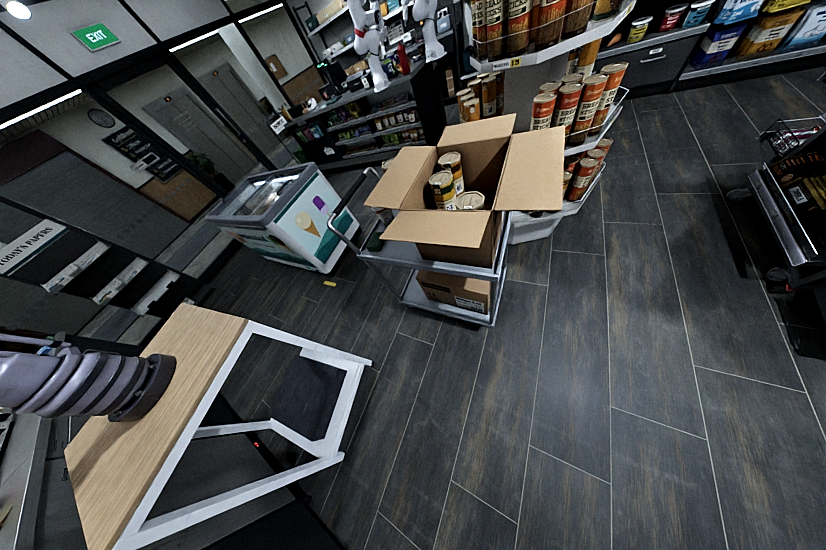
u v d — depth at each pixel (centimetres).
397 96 221.3
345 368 127.6
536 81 83.9
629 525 68.8
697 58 158.9
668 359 87.9
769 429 68.6
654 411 81.3
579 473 79.8
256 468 107.9
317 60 381.1
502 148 62.2
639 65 167.3
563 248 134.0
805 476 61.4
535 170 46.3
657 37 153.2
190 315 79.1
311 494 108.7
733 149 127.5
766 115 131.7
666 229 116.9
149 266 242.7
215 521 74.9
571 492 77.9
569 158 100.2
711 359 83.0
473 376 113.1
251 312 219.7
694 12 139.4
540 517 77.2
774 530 58.6
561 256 131.6
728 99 149.7
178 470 87.3
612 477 76.1
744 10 127.5
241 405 157.8
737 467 67.0
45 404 44.0
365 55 346.7
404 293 136.8
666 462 73.3
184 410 52.4
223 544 69.1
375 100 233.7
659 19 159.7
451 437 101.6
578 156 100.0
